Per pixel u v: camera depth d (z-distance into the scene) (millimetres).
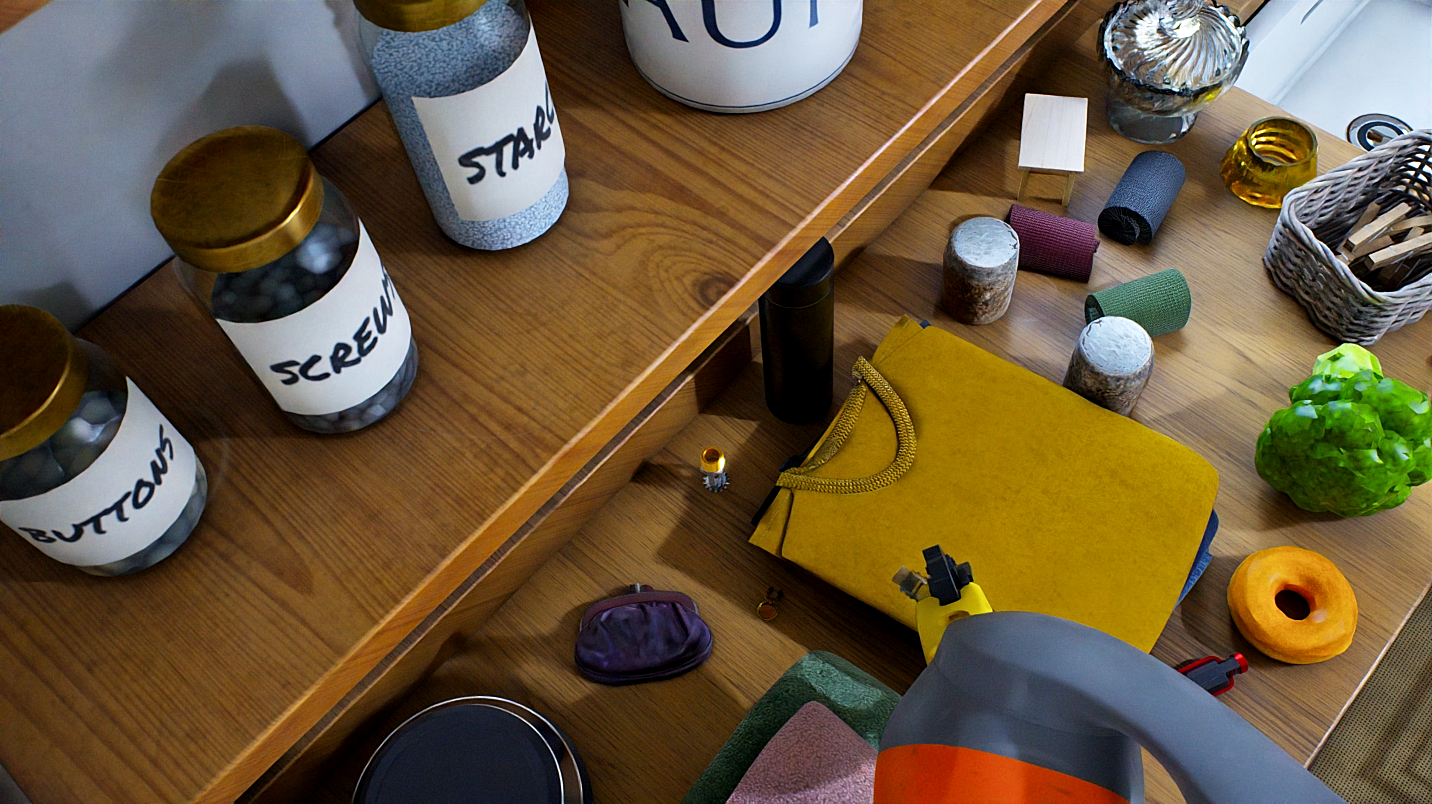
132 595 555
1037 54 1371
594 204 649
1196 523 1064
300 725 535
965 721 598
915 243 1315
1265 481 1149
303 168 487
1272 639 1041
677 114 676
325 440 588
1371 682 1946
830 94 675
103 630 548
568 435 580
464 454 579
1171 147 1354
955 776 586
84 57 558
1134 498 1082
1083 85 1408
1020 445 1121
